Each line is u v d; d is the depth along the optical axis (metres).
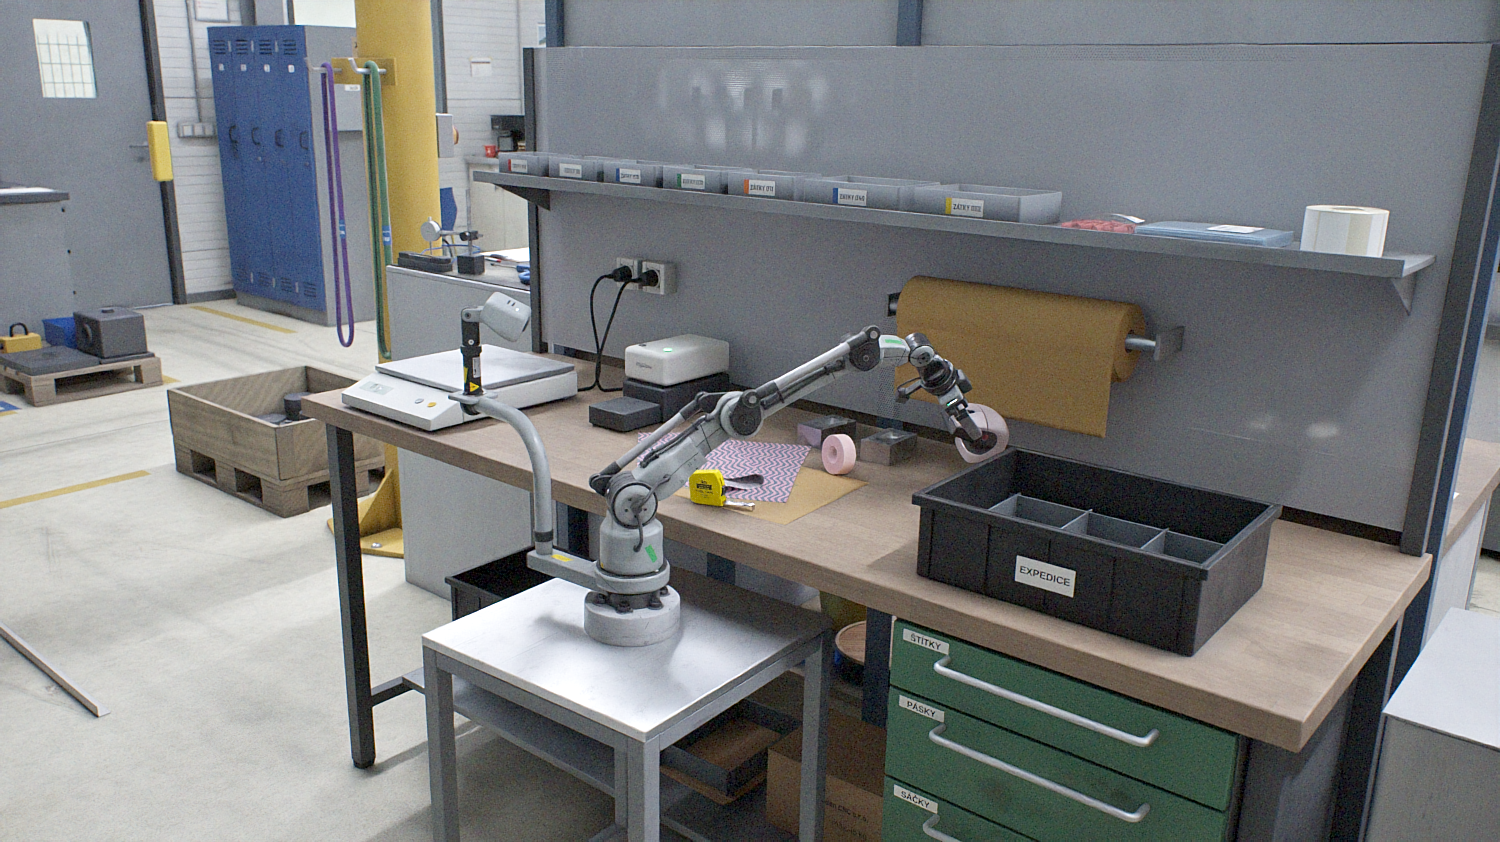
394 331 3.548
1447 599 2.156
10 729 2.898
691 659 1.714
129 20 7.613
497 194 9.558
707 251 2.551
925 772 1.651
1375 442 1.785
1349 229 1.611
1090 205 2.004
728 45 2.524
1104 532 1.763
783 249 2.543
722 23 2.522
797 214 2.128
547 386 2.475
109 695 3.062
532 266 2.910
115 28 7.559
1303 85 1.841
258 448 4.306
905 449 2.183
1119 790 1.464
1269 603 1.601
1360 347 1.772
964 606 1.572
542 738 2.541
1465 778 1.276
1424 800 1.307
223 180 7.951
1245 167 1.824
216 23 7.978
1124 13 1.987
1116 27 2.000
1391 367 1.751
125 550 3.983
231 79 7.634
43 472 4.731
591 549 3.173
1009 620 1.533
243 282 8.053
